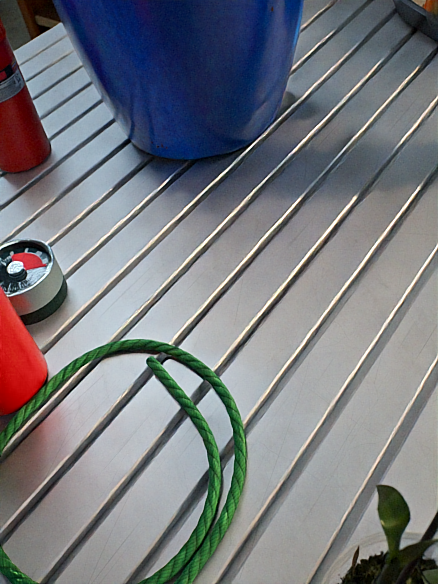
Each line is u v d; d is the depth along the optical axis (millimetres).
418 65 771
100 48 572
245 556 409
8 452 481
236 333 522
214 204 640
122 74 587
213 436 452
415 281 537
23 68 908
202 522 407
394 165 645
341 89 757
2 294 443
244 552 411
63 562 422
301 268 572
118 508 431
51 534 424
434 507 403
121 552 410
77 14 554
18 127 683
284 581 384
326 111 729
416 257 553
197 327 532
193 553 399
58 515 433
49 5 2019
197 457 449
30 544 422
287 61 636
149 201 667
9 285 544
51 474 456
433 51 792
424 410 451
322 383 478
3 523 434
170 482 439
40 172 721
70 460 468
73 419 485
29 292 529
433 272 539
